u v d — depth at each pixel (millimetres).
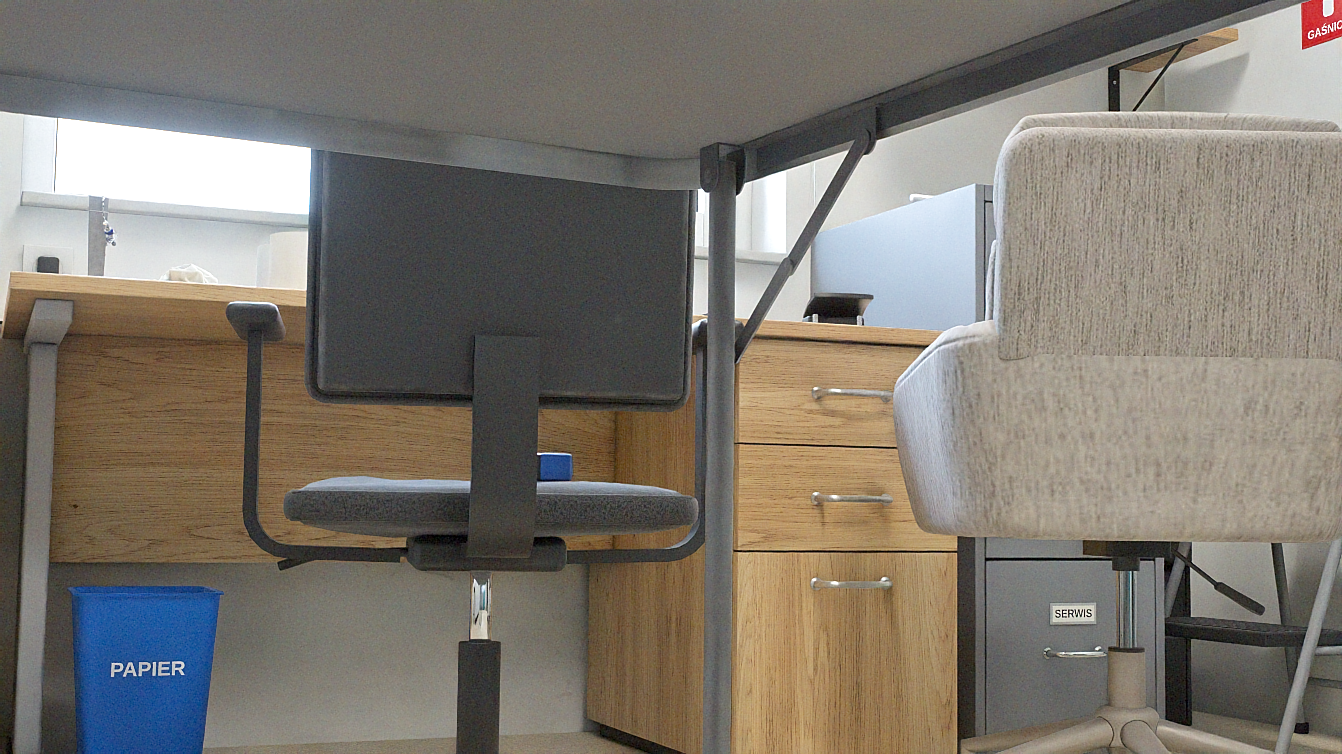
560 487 1851
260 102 1035
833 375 2656
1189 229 2033
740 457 2582
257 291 2285
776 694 2580
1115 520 2066
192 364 2788
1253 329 2048
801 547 2614
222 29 877
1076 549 2917
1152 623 2972
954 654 2712
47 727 2811
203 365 2795
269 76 972
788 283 3428
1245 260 2038
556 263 1784
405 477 2919
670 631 2799
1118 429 2055
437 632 3088
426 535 1888
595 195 1791
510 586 3150
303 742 2978
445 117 1069
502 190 1772
